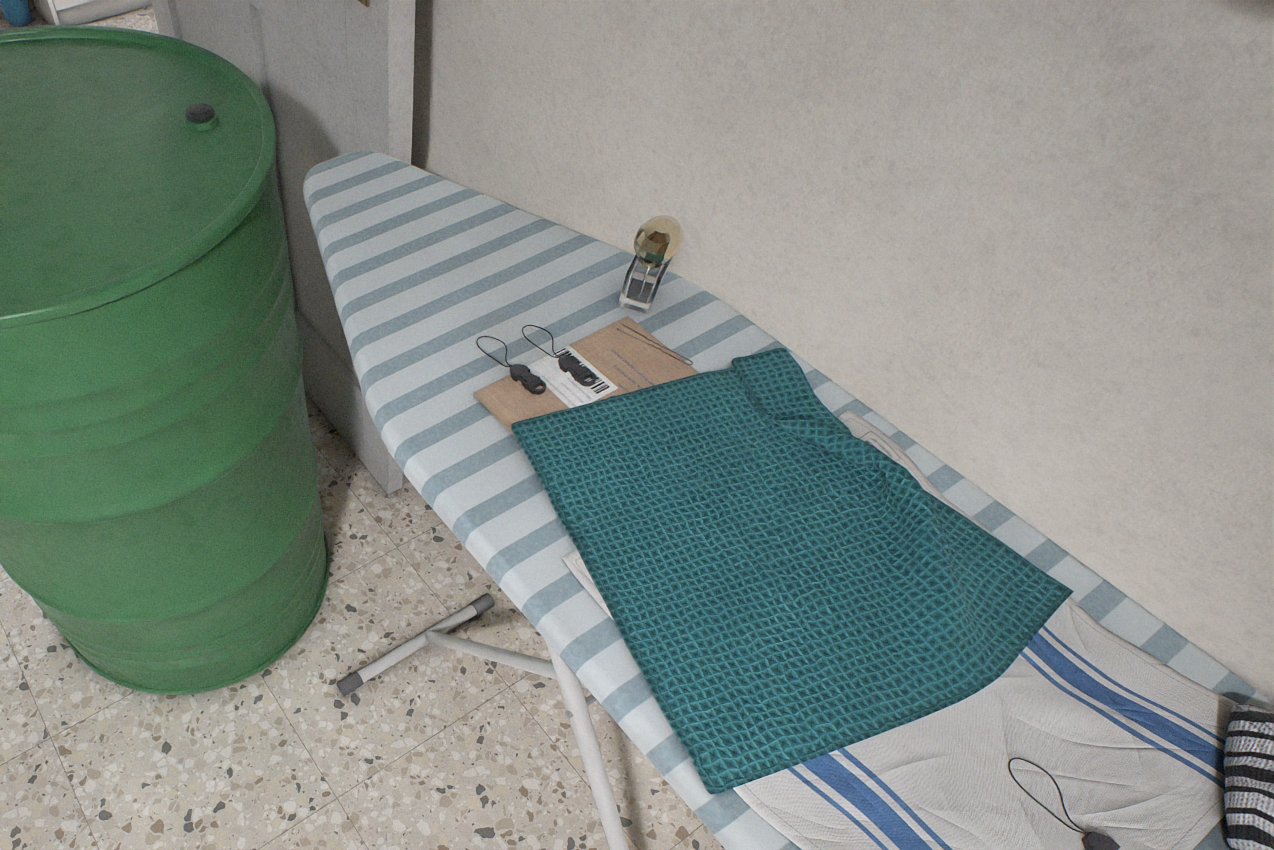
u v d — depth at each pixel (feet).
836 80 2.047
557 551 1.769
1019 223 1.853
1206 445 1.754
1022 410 2.048
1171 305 1.688
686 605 1.670
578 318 2.202
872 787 1.469
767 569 1.722
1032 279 1.886
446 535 5.299
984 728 1.529
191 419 2.845
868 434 1.948
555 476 1.861
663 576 1.715
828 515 1.803
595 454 1.896
